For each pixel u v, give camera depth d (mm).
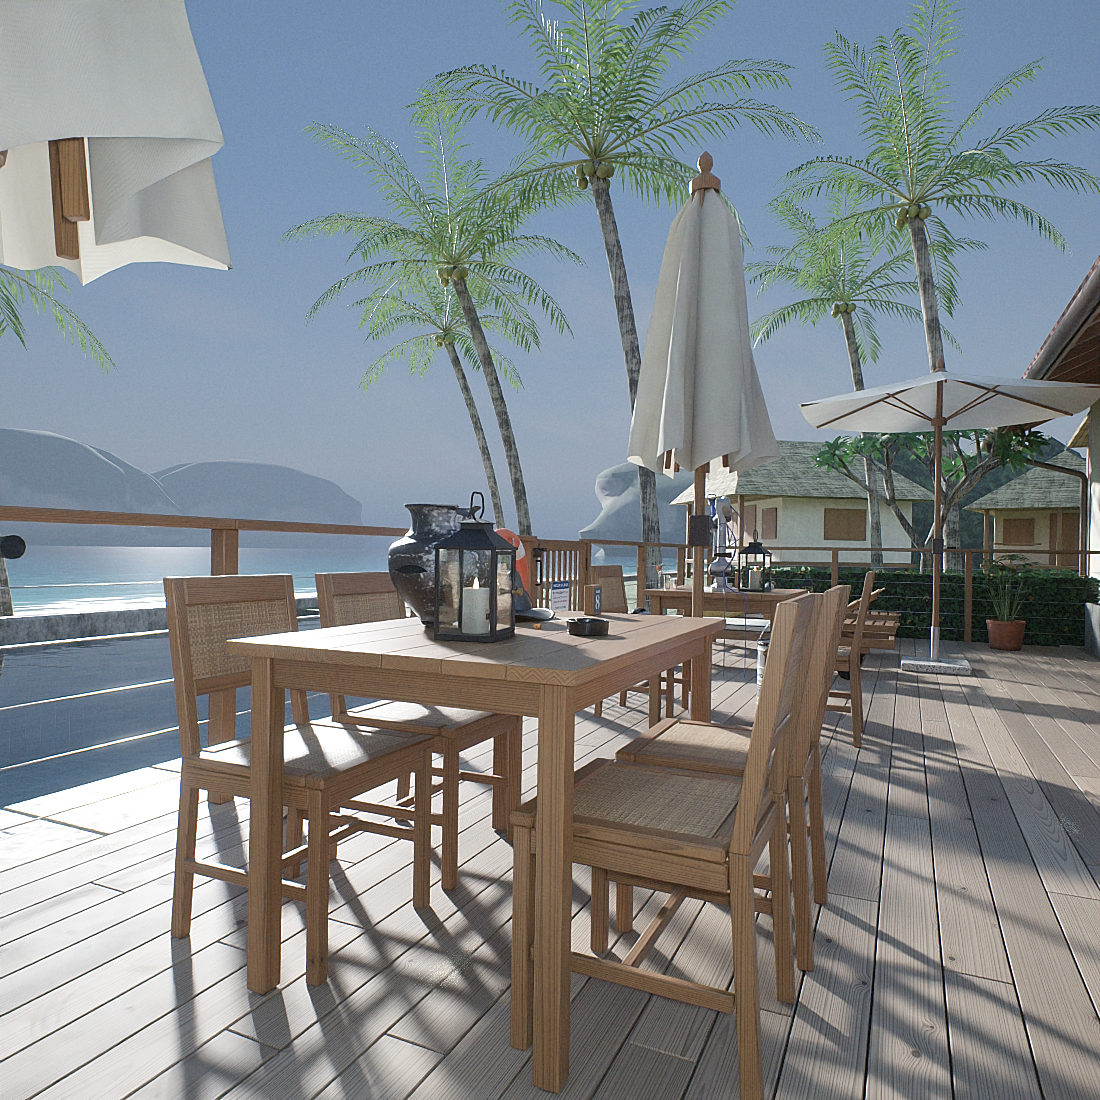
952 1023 1584
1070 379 7889
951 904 2127
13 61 714
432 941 1880
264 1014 1576
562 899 1353
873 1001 1658
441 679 1467
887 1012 1618
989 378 6142
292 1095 1344
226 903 2062
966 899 2159
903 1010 1626
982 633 8957
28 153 1054
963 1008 1637
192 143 791
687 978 1735
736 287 3116
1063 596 8628
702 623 2218
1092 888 2245
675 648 2037
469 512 1988
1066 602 8601
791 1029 1591
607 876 1839
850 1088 1385
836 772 3403
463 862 2357
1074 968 1804
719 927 1974
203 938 1876
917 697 5252
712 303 3140
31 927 1916
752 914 1315
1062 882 2284
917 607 9231
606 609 4518
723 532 4150
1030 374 6537
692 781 1705
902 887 2231
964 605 8793
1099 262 4196
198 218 1081
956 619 9052
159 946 1835
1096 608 7727
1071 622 8577
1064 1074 1433
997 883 2269
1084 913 2086
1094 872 2361
